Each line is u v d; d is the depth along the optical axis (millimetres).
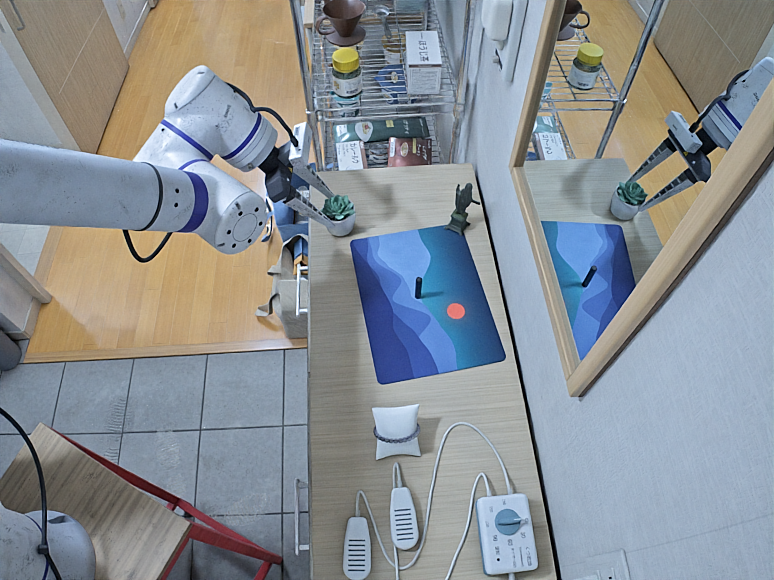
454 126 1168
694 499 395
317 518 767
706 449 379
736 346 340
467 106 1209
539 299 789
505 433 835
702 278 377
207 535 928
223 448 1763
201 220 697
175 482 1698
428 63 1063
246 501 1669
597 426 594
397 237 1042
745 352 330
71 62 2273
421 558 736
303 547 837
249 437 1784
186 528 835
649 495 471
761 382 314
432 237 1041
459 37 1227
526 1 708
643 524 483
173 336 1992
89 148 2468
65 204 508
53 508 843
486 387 878
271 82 2820
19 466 880
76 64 2321
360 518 748
